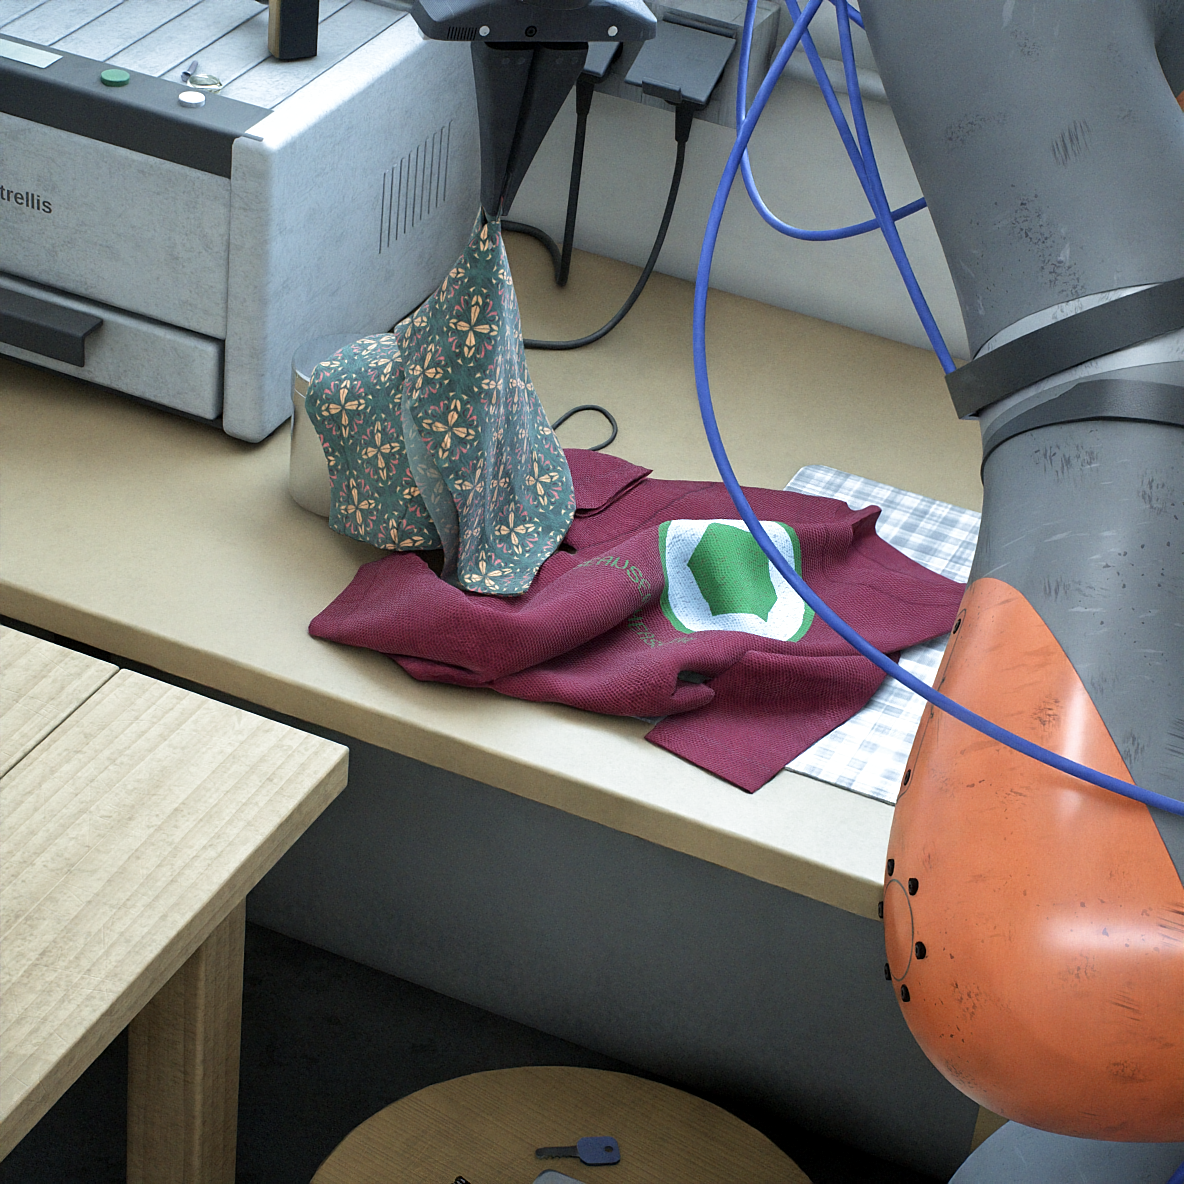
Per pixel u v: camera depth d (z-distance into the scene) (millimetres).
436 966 2684
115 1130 2517
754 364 2144
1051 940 1111
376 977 2707
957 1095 2507
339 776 1722
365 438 1845
